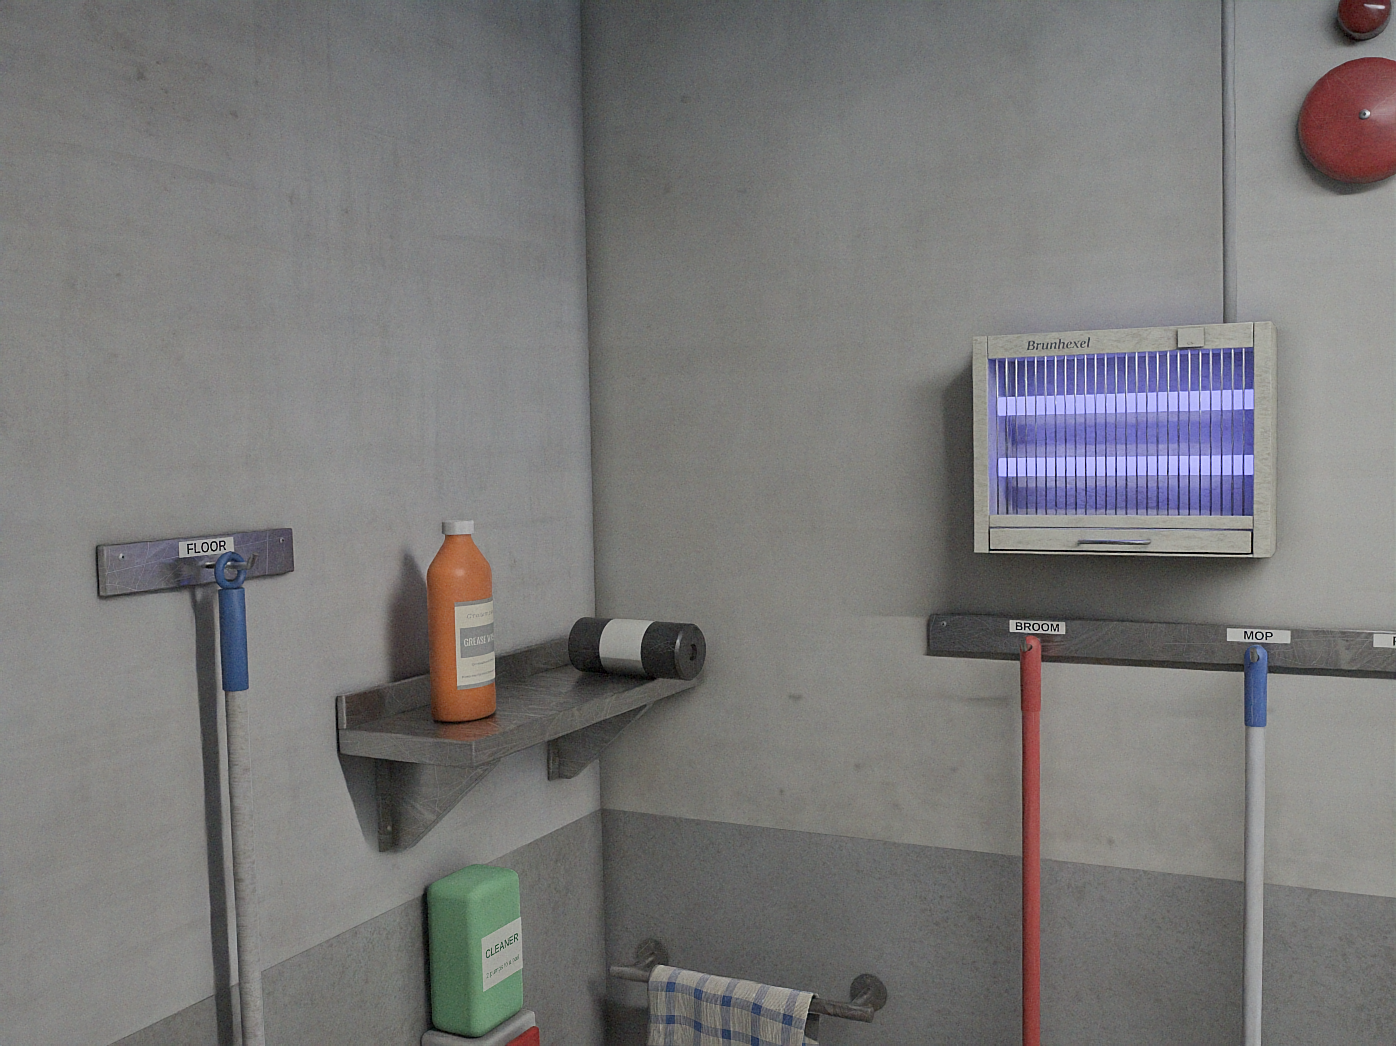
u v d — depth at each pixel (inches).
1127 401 67.37
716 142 79.51
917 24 73.70
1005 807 74.35
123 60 52.74
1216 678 68.98
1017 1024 74.77
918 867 76.78
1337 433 65.72
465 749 60.69
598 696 70.83
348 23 64.33
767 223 78.40
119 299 52.77
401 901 68.48
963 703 75.04
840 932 79.18
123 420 53.01
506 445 76.43
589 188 83.52
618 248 82.88
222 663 55.58
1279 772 67.90
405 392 68.47
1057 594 72.34
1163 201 68.63
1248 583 68.01
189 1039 56.08
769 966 81.40
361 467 65.56
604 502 84.48
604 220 83.19
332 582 63.80
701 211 80.23
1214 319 67.92
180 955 55.71
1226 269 64.71
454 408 72.11
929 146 73.86
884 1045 78.40
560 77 81.04
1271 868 68.35
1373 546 65.33
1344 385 65.44
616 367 83.48
